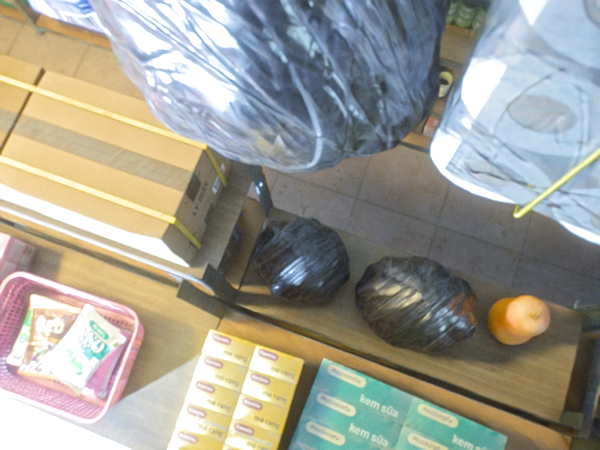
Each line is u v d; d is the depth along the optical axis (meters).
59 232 1.738
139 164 1.150
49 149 1.167
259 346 1.323
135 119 1.176
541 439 1.442
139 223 1.117
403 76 0.392
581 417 1.429
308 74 0.370
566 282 2.777
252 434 1.271
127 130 1.171
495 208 2.890
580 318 1.604
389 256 1.512
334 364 1.383
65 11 0.572
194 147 1.154
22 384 1.534
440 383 1.917
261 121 0.404
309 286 1.476
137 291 1.588
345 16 0.331
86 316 1.404
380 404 1.352
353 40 0.347
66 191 1.141
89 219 1.125
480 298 1.630
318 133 0.422
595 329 1.609
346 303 1.643
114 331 1.403
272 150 0.457
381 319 1.443
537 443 1.440
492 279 2.796
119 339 1.401
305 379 1.506
